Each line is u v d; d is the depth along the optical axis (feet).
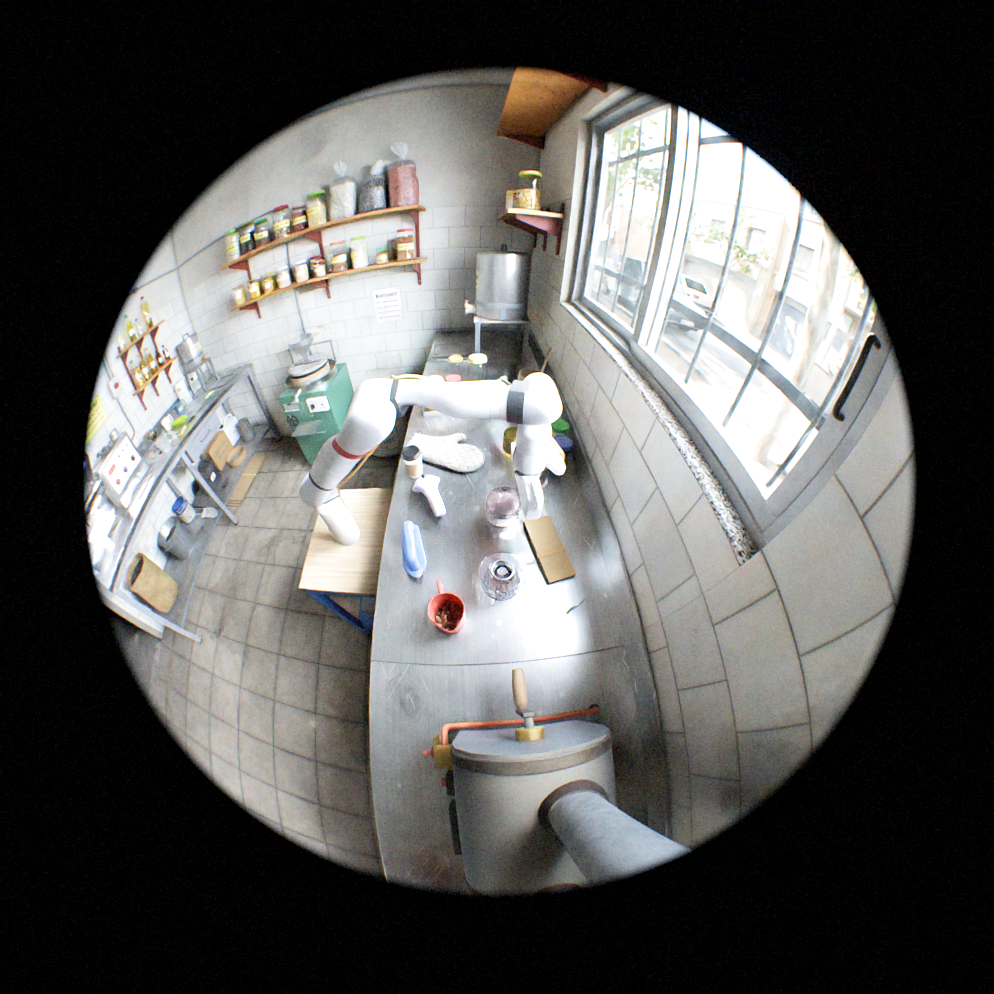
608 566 2.442
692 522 1.407
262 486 6.453
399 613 2.136
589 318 2.999
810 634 0.527
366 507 3.468
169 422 3.684
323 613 4.536
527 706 1.698
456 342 5.699
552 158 2.574
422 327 6.051
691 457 1.443
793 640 0.605
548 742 0.957
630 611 1.982
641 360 2.098
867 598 0.307
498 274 3.834
